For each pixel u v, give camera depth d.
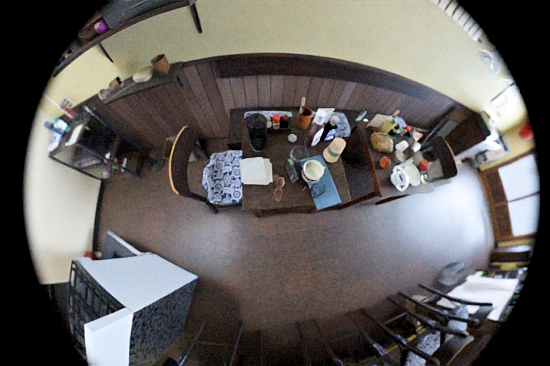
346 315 1.194
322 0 0.462
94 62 0.420
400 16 0.457
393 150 0.920
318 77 0.986
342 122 1.239
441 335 0.632
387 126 0.876
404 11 0.418
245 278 1.242
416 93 1.021
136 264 0.840
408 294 1.271
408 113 1.332
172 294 0.787
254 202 0.740
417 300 1.030
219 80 0.923
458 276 1.347
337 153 0.751
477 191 1.848
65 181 0.765
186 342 0.985
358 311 1.209
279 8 0.509
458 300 0.761
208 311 1.116
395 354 0.868
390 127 0.869
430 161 1.843
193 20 0.488
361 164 1.671
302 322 1.158
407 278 1.326
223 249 1.298
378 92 1.100
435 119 1.366
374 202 1.549
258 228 1.380
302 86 1.068
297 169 0.808
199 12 0.456
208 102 1.103
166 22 0.444
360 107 1.304
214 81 0.922
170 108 1.056
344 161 1.659
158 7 0.245
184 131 0.730
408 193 0.834
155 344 0.586
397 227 1.489
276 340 1.088
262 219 1.406
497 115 0.924
